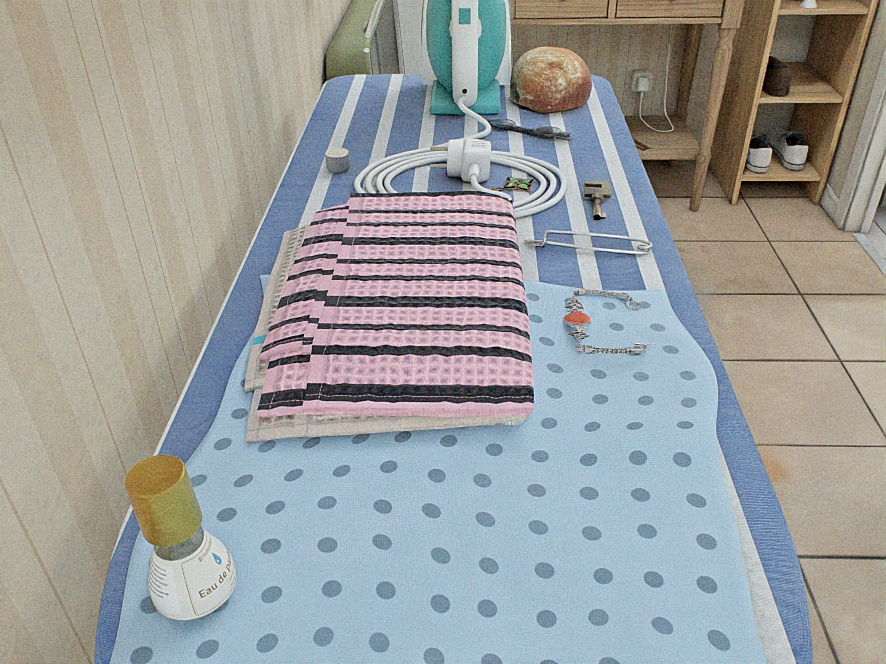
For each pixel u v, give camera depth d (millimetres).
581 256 681
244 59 833
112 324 533
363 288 581
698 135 2895
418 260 610
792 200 2666
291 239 699
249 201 855
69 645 478
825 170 2564
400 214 675
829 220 2550
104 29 518
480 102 950
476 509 454
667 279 649
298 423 501
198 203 697
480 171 786
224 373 560
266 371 540
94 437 508
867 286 2236
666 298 623
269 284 637
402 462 485
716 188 2749
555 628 391
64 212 469
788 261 2352
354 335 534
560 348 575
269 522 449
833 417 1803
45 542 451
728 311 2148
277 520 450
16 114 419
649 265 667
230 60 786
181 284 658
